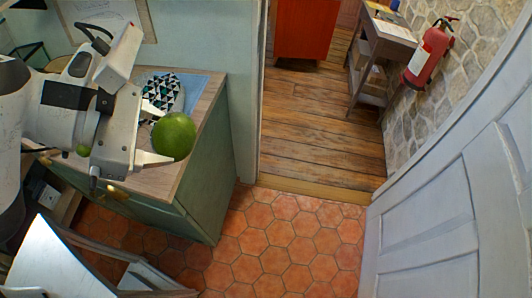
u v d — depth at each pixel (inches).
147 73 27.33
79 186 33.84
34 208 35.82
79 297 12.83
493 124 17.52
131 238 45.51
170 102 24.31
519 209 11.81
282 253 46.87
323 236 49.39
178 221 29.52
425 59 37.29
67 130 6.92
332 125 68.40
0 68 3.20
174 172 19.92
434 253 23.33
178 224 31.81
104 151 7.76
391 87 65.47
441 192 26.05
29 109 5.53
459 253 18.65
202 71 28.27
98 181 22.42
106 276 39.24
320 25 65.17
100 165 7.74
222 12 21.19
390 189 42.74
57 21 22.41
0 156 3.67
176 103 24.15
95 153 7.41
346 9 100.68
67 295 12.58
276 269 44.79
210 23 22.53
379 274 36.40
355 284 42.94
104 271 39.82
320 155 61.96
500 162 15.75
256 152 45.96
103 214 47.72
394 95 58.59
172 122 10.44
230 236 48.47
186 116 11.20
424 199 29.97
